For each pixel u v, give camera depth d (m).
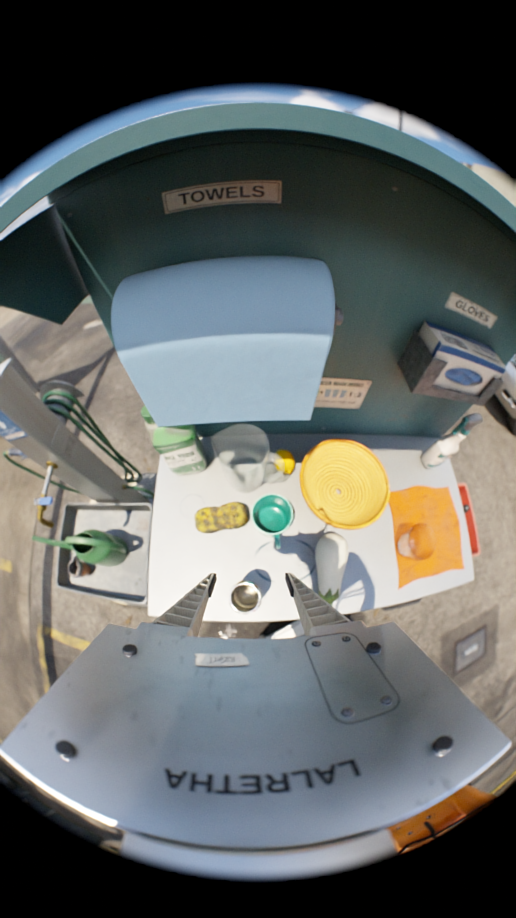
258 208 0.177
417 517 0.592
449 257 0.183
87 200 0.102
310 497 0.588
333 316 0.201
